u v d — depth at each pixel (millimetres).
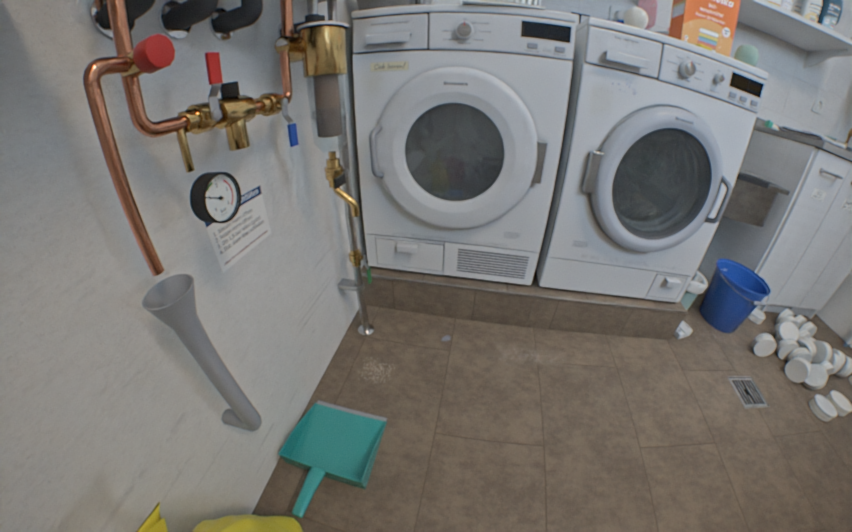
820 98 668
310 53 400
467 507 542
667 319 895
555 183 875
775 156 779
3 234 123
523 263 947
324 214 779
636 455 597
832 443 423
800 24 477
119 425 239
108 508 197
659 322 910
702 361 829
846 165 537
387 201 924
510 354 937
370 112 778
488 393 813
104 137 159
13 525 98
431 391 822
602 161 684
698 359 840
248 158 461
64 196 176
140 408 275
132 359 271
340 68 431
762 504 381
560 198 810
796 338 731
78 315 201
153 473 277
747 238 977
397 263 1049
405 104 709
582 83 620
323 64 411
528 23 566
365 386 831
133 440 256
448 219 868
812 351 650
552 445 660
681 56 500
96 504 183
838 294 818
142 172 268
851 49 428
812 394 585
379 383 842
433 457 651
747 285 927
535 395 798
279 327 622
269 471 573
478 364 906
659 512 457
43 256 161
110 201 231
